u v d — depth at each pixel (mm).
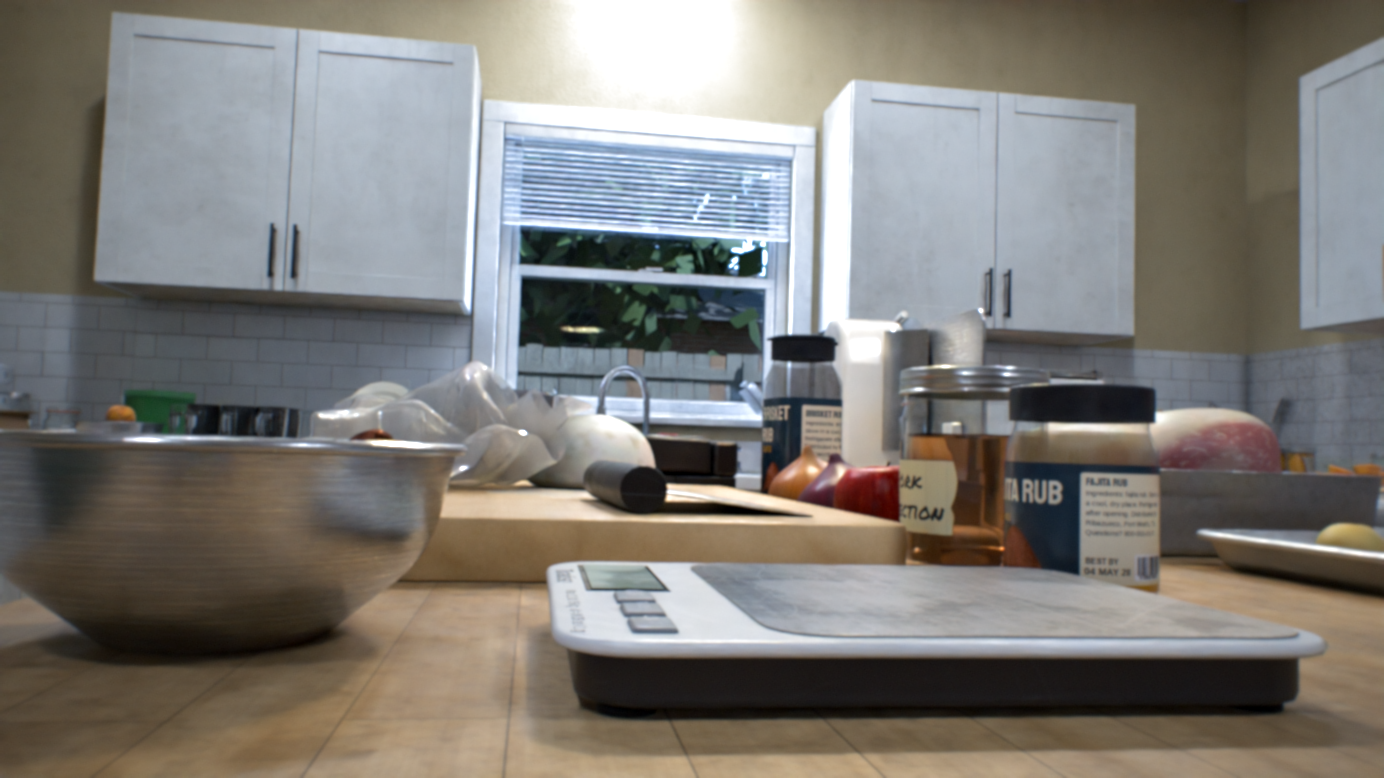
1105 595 352
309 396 3218
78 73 3169
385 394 2925
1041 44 3679
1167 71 3751
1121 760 232
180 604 287
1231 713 280
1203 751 242
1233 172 3771
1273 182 3637
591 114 3396
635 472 548
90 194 3155
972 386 579
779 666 256
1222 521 747
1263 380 3644
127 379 3141
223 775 202
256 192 2920
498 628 372
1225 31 3797
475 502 609
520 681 290
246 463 280
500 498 662
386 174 2979
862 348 1348
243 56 2935
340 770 207
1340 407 3291
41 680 274
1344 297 2885
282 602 301
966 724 259
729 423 3386
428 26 3343
